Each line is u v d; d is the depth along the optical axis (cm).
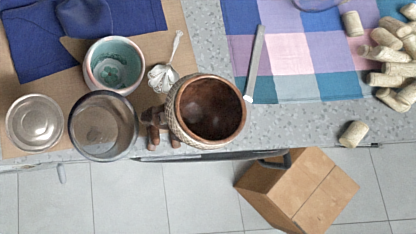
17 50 55.3
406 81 54.6
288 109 55.1
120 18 57.7
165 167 138.3
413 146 142.6
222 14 59.2
